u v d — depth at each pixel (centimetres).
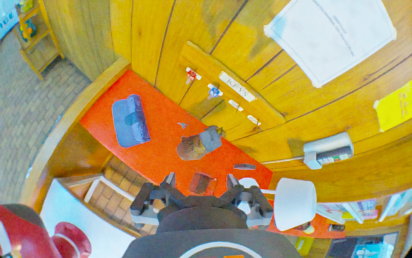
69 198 33.6
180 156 54.2
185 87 50.7
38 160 25.2
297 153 47.4
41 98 91.7
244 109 41.7
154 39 38.5
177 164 53.9
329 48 17.5
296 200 29.8
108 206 94.9
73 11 41.5
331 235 76.2
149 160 50.2
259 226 10.1
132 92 56.7
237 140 62.7
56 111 99.4
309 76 24.4
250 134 53.8
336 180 33.7
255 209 11.2
